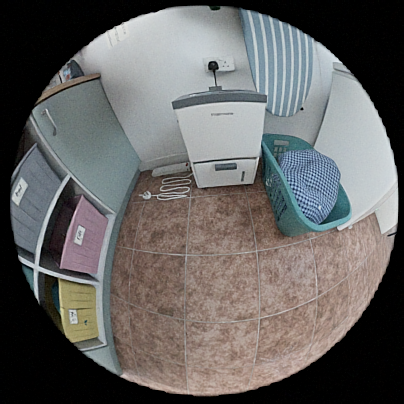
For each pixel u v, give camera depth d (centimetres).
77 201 40.2
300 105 34.9
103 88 28.5
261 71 26.1
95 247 39.8
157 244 54.9
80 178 31.5
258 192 62.6
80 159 30.2
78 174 30.1
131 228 62.3
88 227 37.8
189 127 36.6
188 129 37.2
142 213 67.2
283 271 37.7
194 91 43.8
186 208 64.3
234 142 41.5
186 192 70.6
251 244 48.1
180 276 44.8
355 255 22.9
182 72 33.7
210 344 23.4
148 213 66.5
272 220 52.2
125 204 71.8
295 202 28.3
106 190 48.7
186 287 41.6
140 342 21.9
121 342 18.6
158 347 21.5
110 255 50.2
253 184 66.2
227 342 23.2
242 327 27.0
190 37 15.4
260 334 22.6
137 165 77.8
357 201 21.1
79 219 32.7
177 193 70.6
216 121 34.5
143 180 85.1
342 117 17.7
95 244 40.3
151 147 73.8
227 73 34.1
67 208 44.4
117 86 31.6
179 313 34.4
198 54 25.0
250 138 39.3
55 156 16.8
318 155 30.6
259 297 34.1
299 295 28.5
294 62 15.0
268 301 31.8
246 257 45.4
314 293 25.7
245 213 57.1
